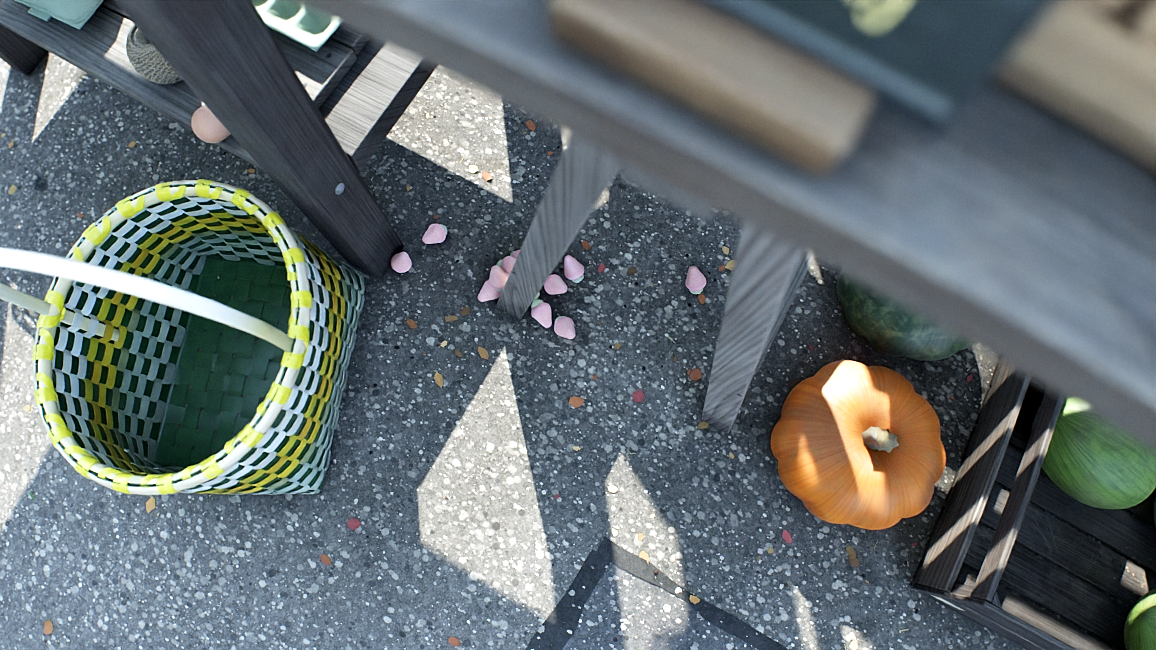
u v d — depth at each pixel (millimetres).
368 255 900
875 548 885
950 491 897
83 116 1070
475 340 964
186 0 424
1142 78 149
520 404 939
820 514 813
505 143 1048
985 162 177
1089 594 852
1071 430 790
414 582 876
